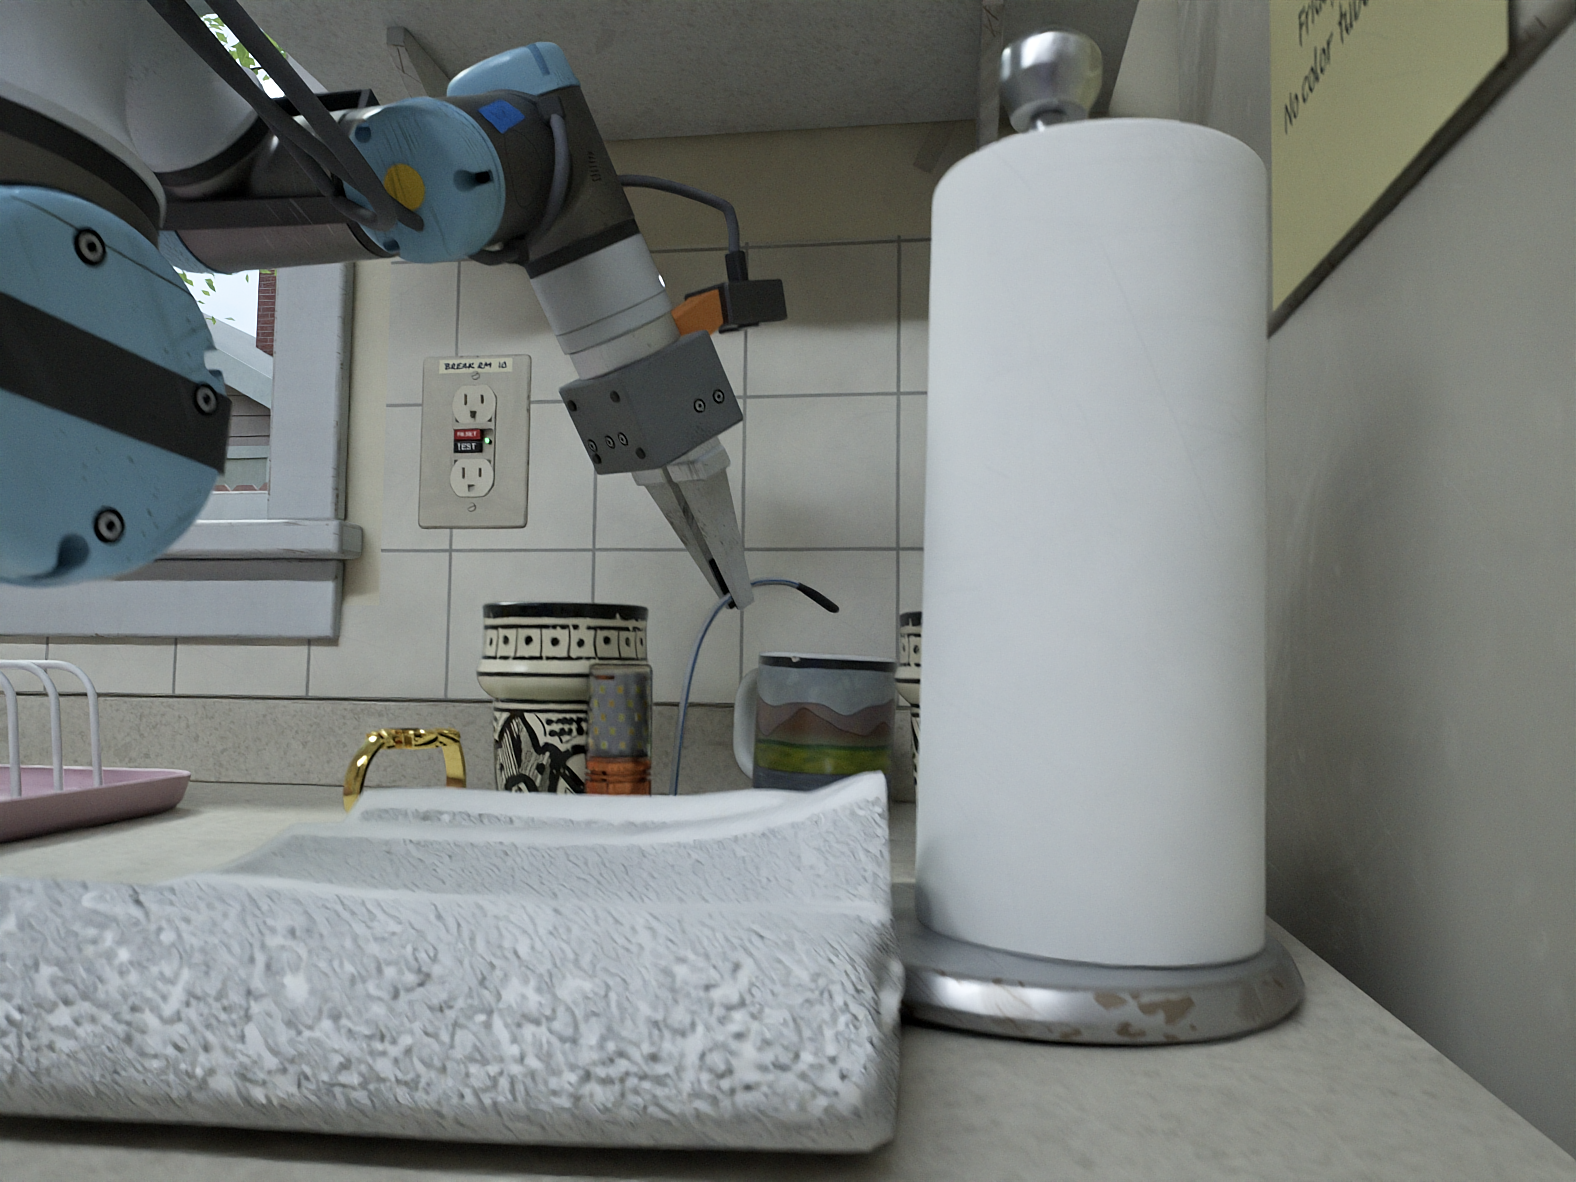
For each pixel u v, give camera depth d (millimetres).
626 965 196
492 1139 199
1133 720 290
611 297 559
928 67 713
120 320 264
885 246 784
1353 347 411
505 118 479
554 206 504
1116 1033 264
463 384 821
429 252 459
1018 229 310
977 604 311
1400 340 368
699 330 612
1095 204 301
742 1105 186
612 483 801
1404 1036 279
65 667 691
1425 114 341
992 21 632
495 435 815
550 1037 189
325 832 329
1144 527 293
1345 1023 289
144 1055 194
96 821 596
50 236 246
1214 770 294
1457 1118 228
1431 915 343
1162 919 287
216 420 292
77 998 197
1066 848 290
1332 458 433
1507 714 297
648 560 794
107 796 599
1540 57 282
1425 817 348
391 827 330
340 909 211
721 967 196
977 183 322
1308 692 462
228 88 463
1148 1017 266
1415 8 349
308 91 316
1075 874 289
